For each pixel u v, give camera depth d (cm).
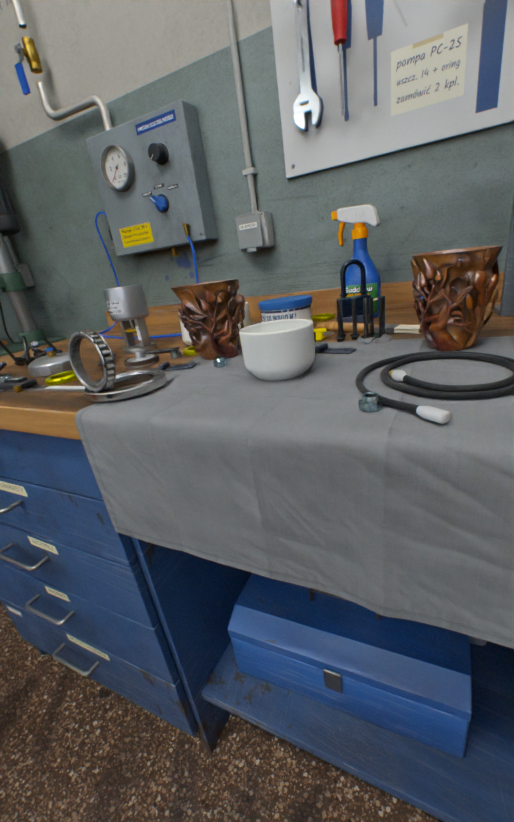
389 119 73.5
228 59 82.5
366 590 34.7
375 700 66.8
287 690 77.7
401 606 33.6
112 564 63.0
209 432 35.7
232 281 57.7
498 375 37.9
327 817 73.1
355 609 74.6
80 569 69.8
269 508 36.1
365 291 72.1
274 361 43.5
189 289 55.4
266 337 42.5
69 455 54.5
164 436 38.6
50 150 113.4
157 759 85.6
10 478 67.4
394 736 68.0
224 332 58.8
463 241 77.4
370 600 34.9
